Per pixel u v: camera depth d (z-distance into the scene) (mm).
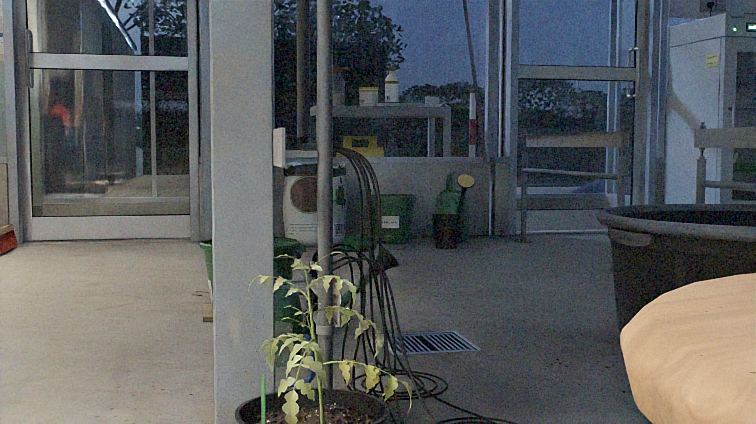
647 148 5513
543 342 2418
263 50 1409
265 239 1434
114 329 2569
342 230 4739
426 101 5460
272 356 1280
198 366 2144
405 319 2731
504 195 5284
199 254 4334
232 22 1395
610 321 2711
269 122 1420
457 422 1702
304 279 1558
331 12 1341
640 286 2113
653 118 5474
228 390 1441
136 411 1780
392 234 4781
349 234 5094
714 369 210
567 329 2590
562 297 3137
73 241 4896
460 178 4509
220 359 1434
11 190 4685
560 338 2469
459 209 4674
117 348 2330
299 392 1262
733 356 221
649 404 235
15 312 2824
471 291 3260
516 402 1852
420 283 3445
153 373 2077
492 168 5308
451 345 2383
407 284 3419
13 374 2064
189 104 4851
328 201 1359
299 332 2172
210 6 1388
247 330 1440
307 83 1617
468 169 5221
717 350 227
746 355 222
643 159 5564
